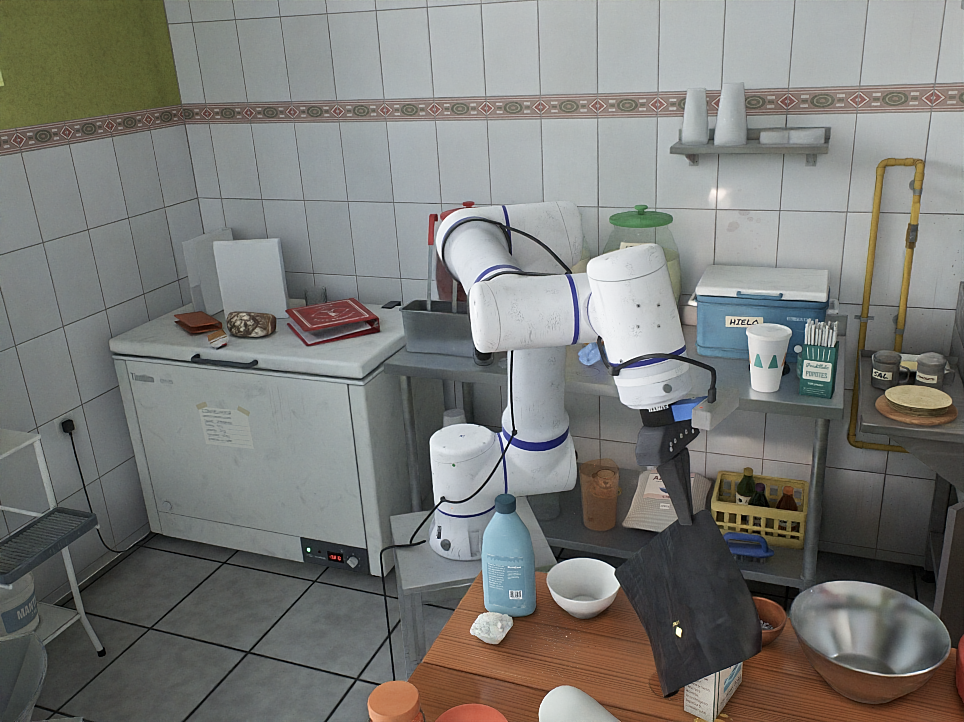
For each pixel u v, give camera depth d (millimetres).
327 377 2868
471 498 2045
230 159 3511
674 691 1207
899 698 1205
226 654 2808
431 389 3314
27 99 2851
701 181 2862
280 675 2702
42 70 2895
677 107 2809
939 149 2580
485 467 2031
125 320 3320
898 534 3039
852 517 3078
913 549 3038
